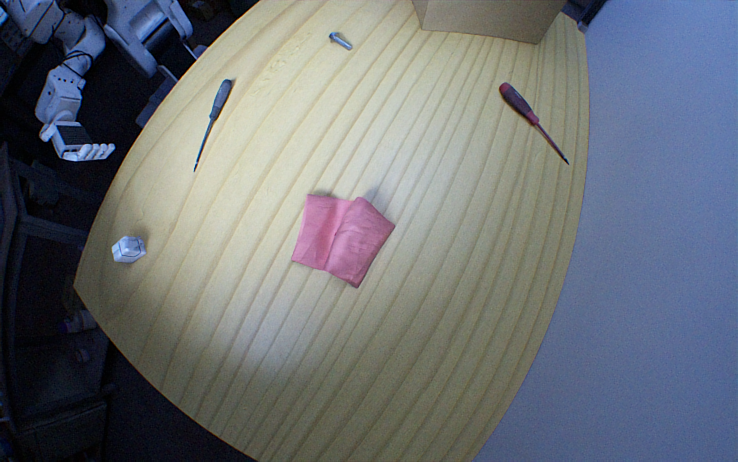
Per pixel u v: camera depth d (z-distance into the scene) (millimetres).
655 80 241
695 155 152
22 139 952
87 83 1419
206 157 383
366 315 330
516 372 307
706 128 134
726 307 65
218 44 458
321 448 265
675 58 187
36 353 453
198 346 300
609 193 319
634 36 300
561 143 419
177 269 330
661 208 199
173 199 360
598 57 448
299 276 340
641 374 128
